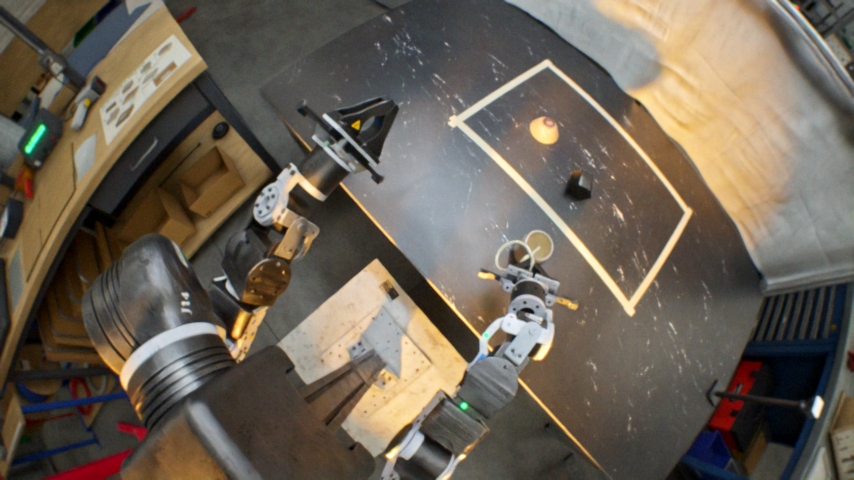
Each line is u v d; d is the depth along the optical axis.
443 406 0.352
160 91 0.567
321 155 0.345
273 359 0.238
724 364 0.593
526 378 0.602
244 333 0.369
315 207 1.444
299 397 0.228
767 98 0.358
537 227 0.665
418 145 0.701
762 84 0.350
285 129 1.534
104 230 1.048
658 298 0.633
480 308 0.631
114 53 0.640
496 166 0.692
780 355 0.774
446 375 0.853
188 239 1.238
